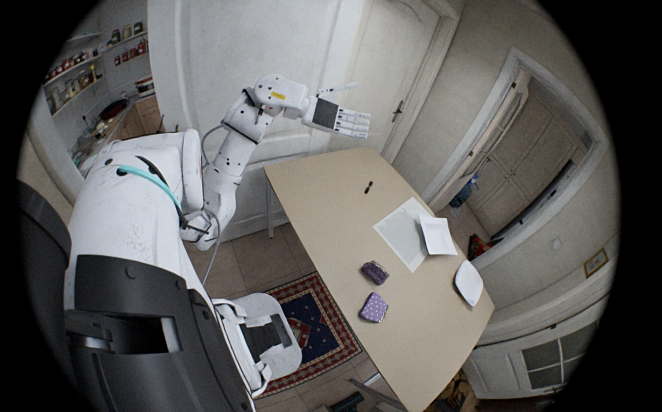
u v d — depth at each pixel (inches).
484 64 25.63
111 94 41.56
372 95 46.06
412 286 27.97
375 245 31.81
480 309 25.95
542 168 44.82
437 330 23.19
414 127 57.95
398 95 49.76
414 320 24.20
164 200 3.97
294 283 54.74
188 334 2.54
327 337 46.08
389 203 38.83
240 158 14.92
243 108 13.22
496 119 33.60
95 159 24.94
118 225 2.27
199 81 20.30
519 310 26.89
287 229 66.17
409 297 26.66
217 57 18.74
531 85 33.65
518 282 31.48
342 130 17.42
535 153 46.97
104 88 34.13
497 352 26.62
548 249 21.92
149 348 4.03
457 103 39.77
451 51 32.19
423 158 59.14
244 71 22.94
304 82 29.58
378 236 33.09
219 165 14.58
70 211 14.93
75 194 15.69
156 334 5.20
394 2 21.87
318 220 32.83
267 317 29.68
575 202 12.77
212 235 15.63
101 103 35.46
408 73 42.91
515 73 19.58
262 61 22.88
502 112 30.78
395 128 61.22
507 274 35.67
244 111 13.25
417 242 33.87
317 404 32.39
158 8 6.77
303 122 16.37
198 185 7.09
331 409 30.91
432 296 27.16
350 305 24.77
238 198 46.18
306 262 60.06
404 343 21.71
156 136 5.89
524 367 14.81
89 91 23.12
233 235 57.79
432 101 47.28
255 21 16.49
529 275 27.80
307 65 26.78
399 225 35.62
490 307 26.29
